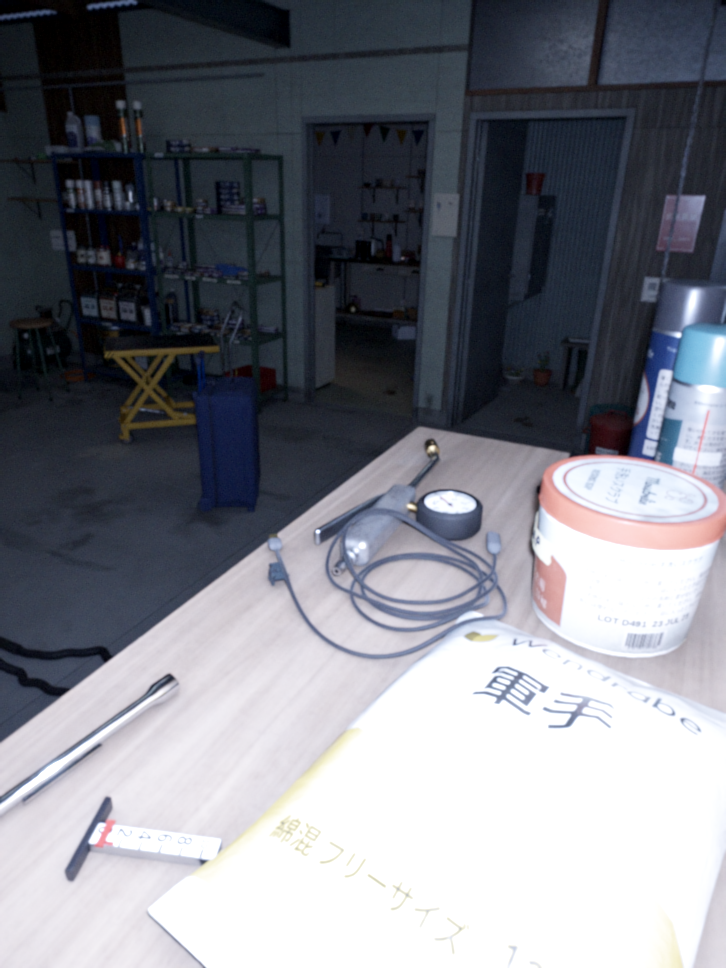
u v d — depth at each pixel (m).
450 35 4.018
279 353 5.381
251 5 4.132
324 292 5.515
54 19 5.464
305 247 4.935
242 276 4.837
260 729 0.422
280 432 4.772
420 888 0.275
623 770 0.315
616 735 0.329
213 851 0.336
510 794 0.305
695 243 3.835
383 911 0.272
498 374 5.596
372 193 7.918
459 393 4.930
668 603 0.473
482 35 4.017
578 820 0.282
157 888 0.325
